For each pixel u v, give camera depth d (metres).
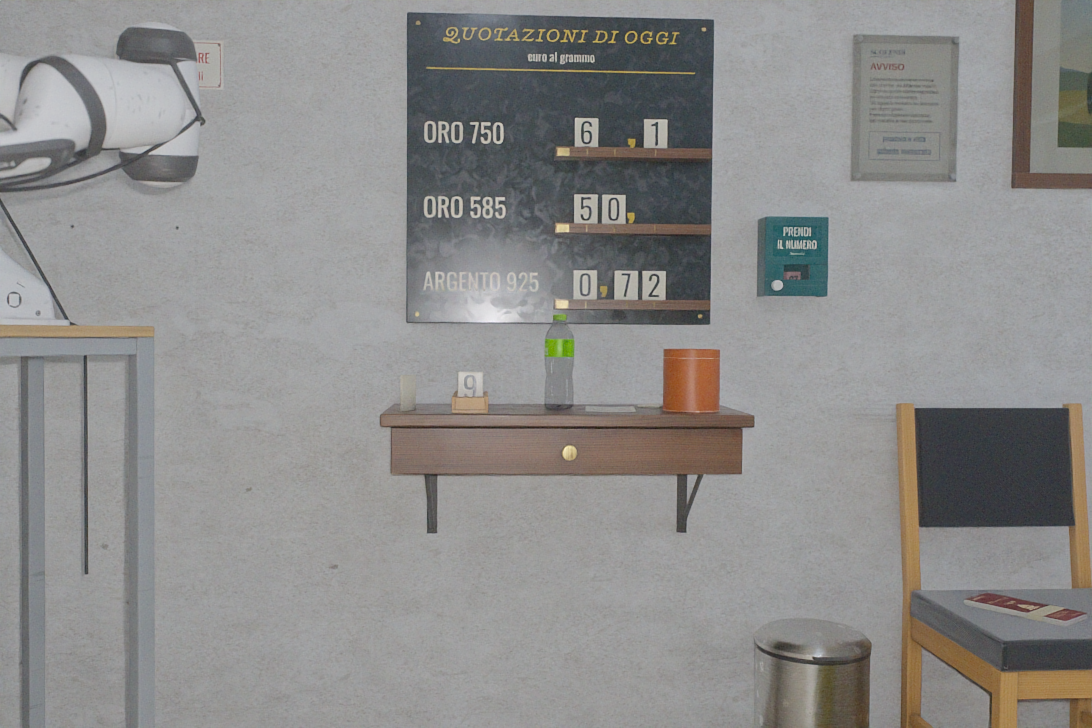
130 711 1.557
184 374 2.357
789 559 2.444
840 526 2.448
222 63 2.339
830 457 2.442
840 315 2.433
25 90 1.216
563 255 2.376
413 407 2.180
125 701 2.372
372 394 2.381
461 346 2.388
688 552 2.431
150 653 1.555
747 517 2.436
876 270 2.435
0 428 2.339
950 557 2.464
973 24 2.430
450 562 2.402
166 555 2.367
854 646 2.191
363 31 2.356
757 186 2.414
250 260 2.357
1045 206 2.451
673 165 2.383
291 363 2.369
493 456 2.101
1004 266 2.451
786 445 2.436
